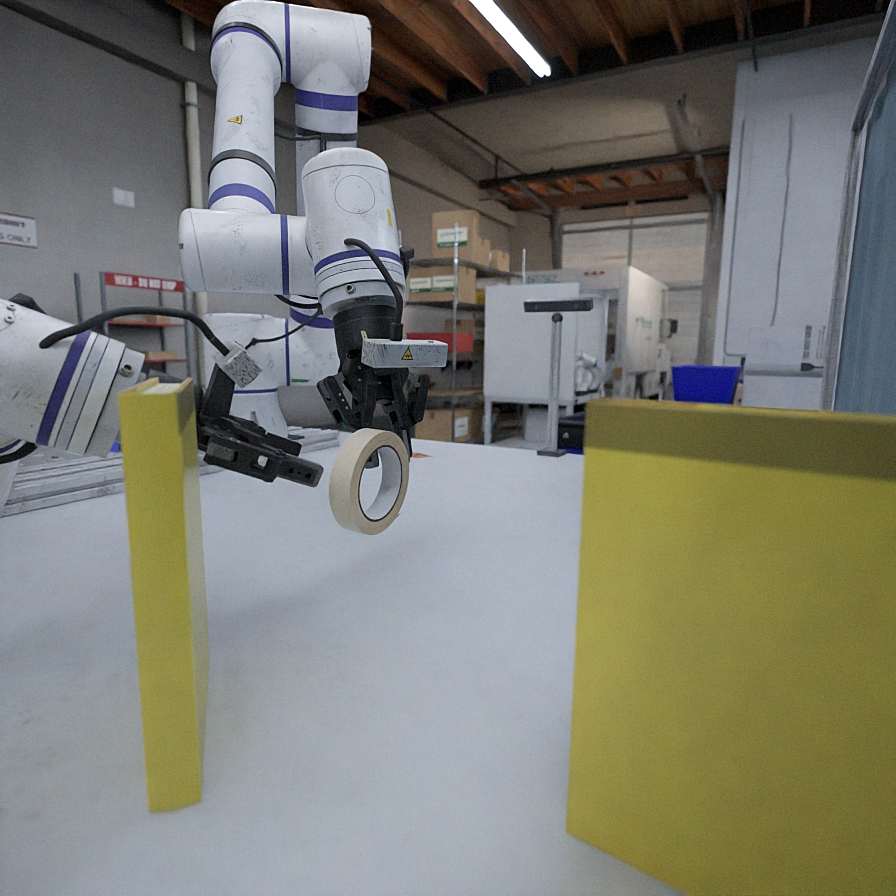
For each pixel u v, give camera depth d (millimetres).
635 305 9241
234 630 559
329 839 324
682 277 12153
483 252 5767
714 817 280
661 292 10890
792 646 252
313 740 405
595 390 5985
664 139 9871
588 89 8020
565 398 5306
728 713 271
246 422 587
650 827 300
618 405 283
